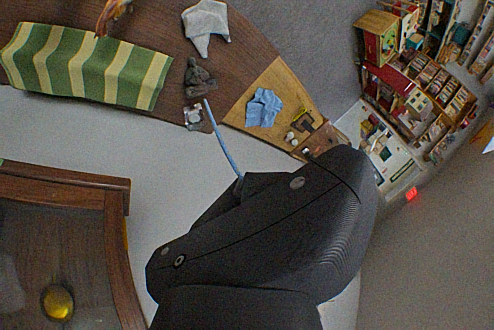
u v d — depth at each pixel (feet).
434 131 3.472
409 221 3.235
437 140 3.482
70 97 0.698
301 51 3.929
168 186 1.220
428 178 3.921
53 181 0.262
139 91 0.996
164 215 1.020
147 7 0.537
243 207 0.184
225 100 1.811
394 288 1.392
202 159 1.800
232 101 1.868
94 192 0.424
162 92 1.332
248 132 3.207
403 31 1.814
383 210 5.891
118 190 0.543
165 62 1.019
